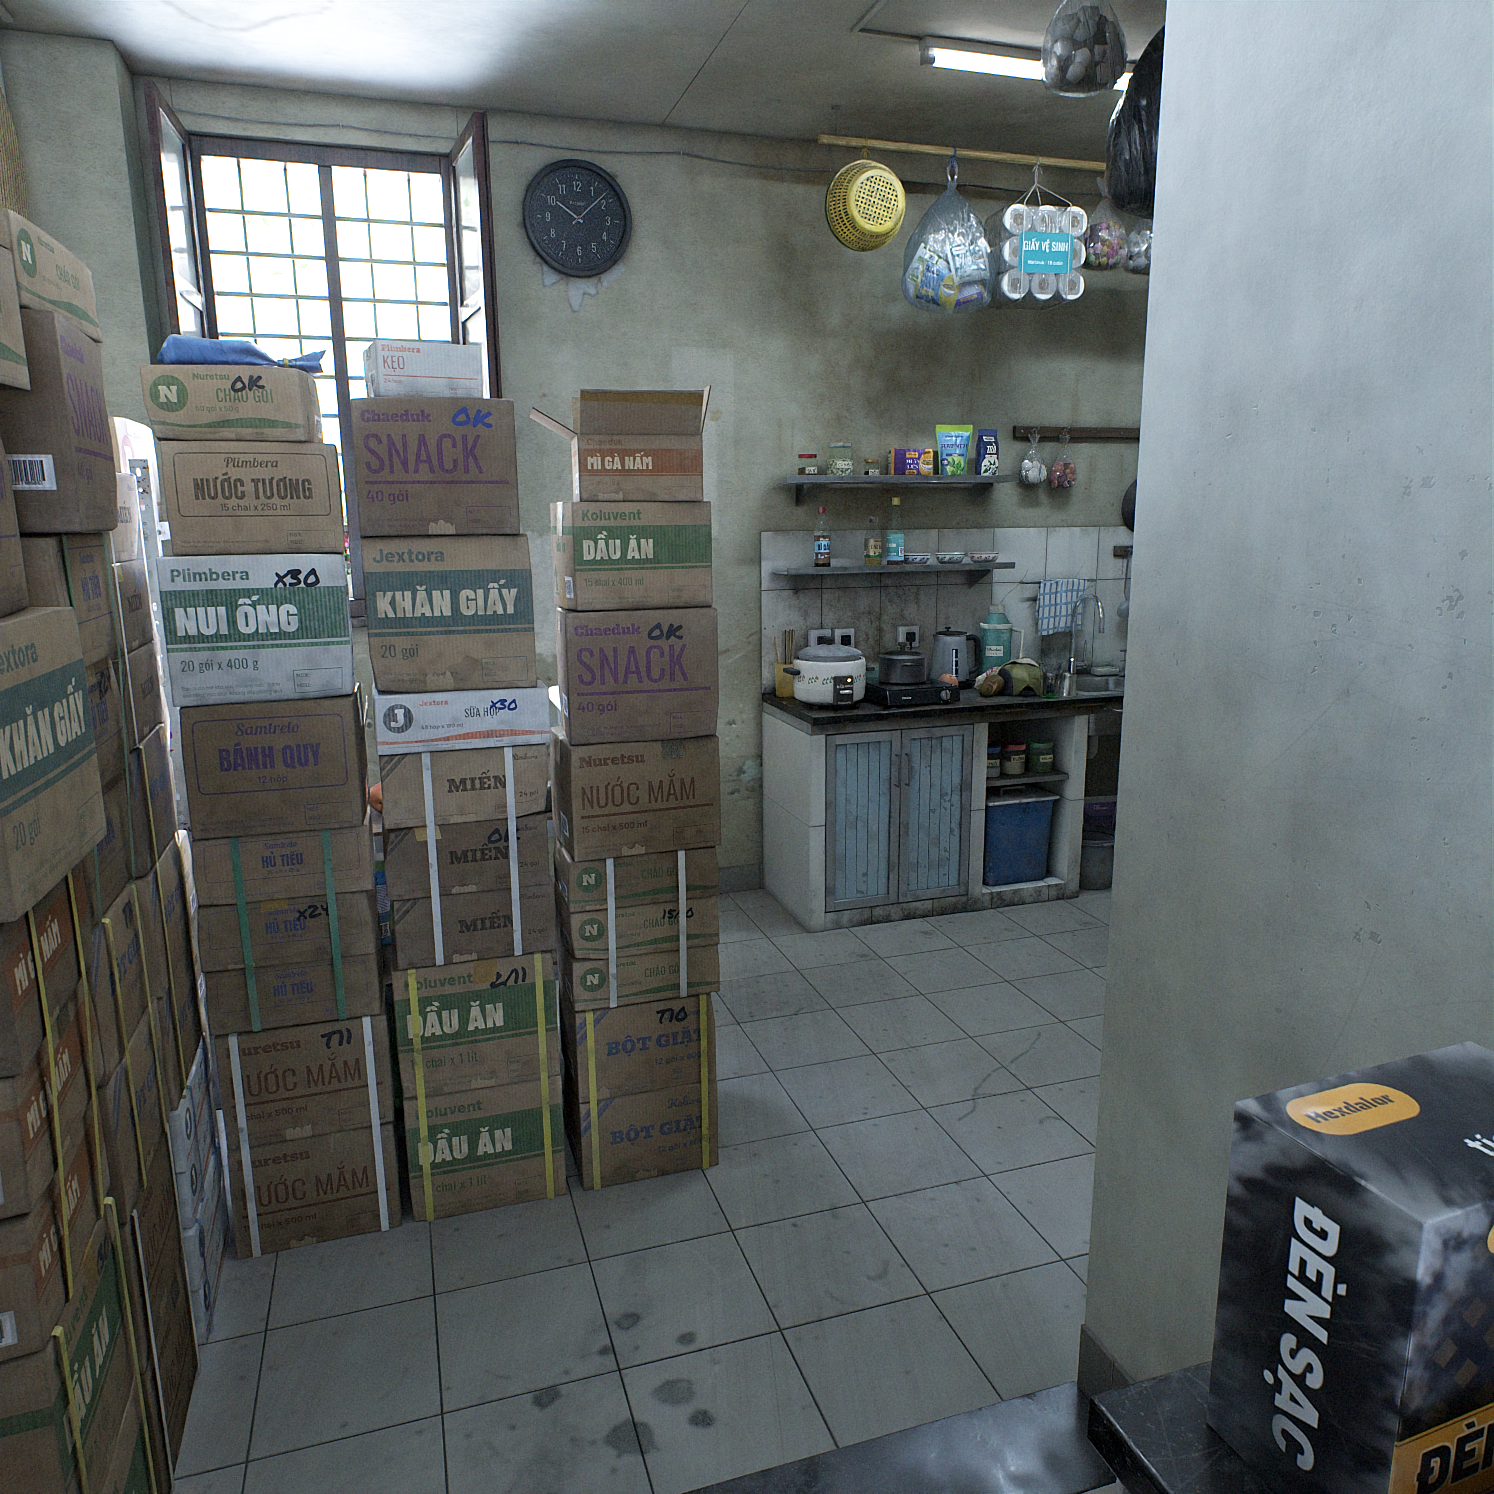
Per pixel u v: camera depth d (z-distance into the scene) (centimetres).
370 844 216.0
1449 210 94.6
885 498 425.9
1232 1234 55.8
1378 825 106.1
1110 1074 150.6
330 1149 224.6
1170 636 132.5
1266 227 113.9
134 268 314.4
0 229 130.5
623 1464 174.1
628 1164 246.4
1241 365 118.5
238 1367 194.8
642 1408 185.0
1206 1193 133.6
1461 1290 47.2
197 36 300.7
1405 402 100.0
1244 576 120.3
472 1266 220.5
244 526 197.0
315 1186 224.9
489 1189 237.3
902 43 309.8
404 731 210.3
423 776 213.8
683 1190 244.7
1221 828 126.6
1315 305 108.7
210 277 344.6
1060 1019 325.2
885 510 426.9
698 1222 233.5
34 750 118.3
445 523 205.2
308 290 500.9
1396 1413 47.5
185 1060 200.6
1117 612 463.5
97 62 302.4
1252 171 115.1
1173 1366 142.1
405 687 210.8
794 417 408.5
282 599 200.0
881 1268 218.7
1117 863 145.7
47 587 138.4
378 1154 227.6
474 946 225.4
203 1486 170.9
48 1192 124.8
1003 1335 200.5
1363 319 103.5
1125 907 144.7
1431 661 99.4
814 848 387.7
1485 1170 48.9
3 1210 116.6
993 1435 154.7
